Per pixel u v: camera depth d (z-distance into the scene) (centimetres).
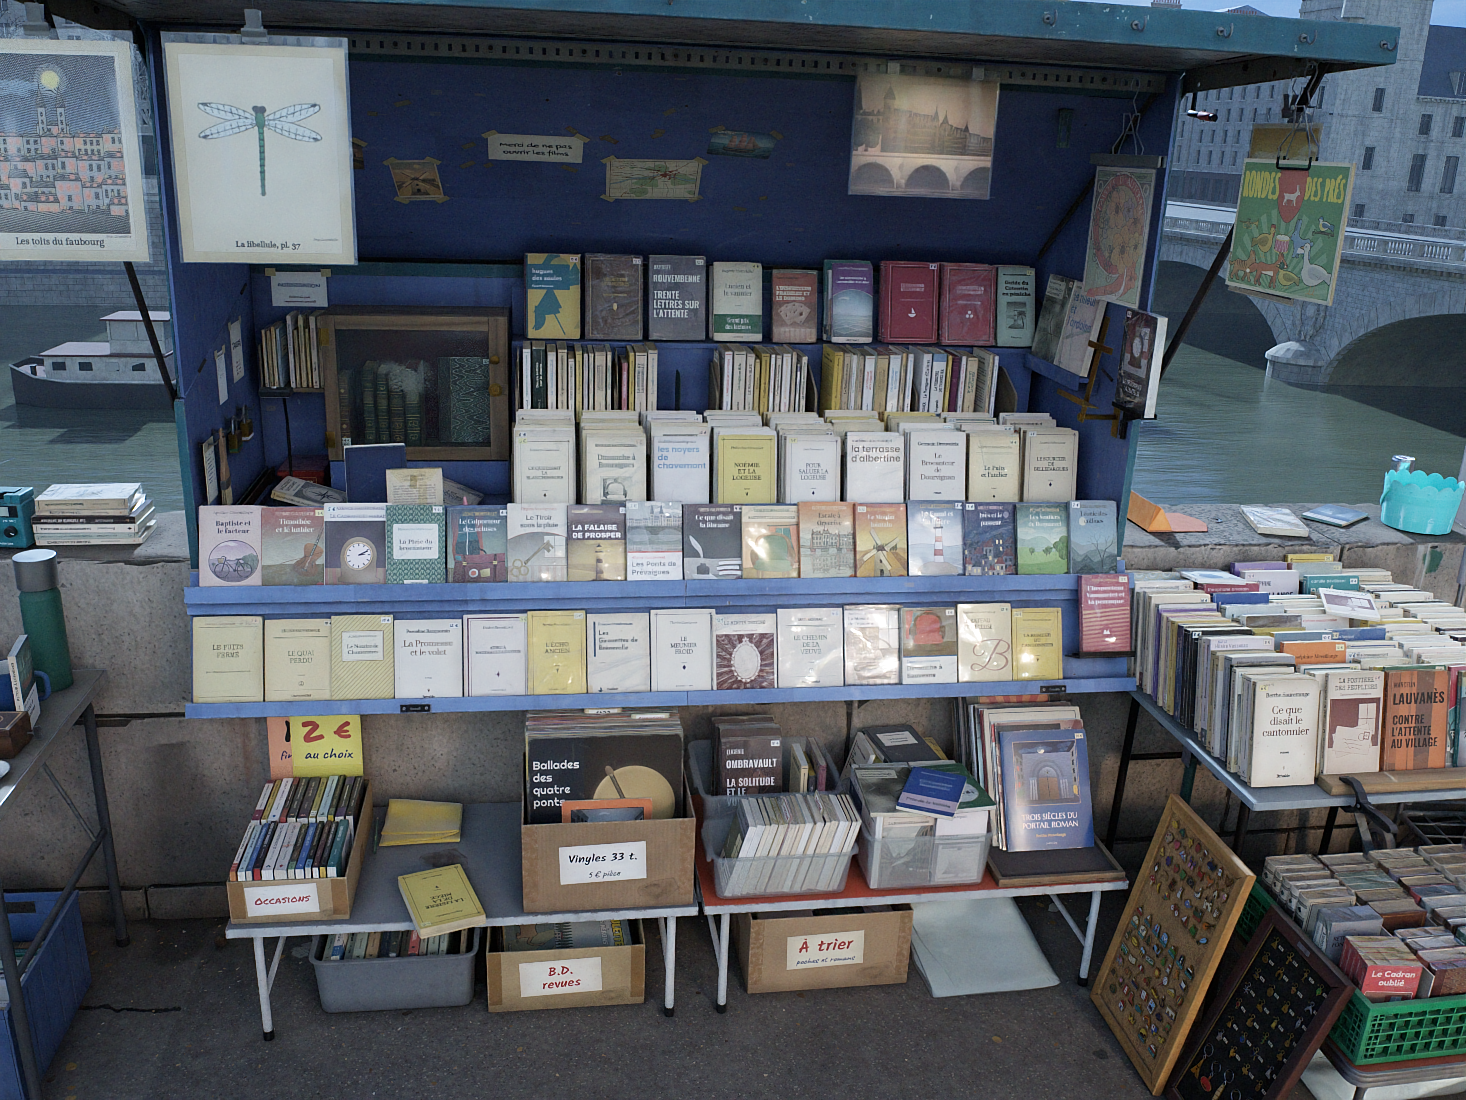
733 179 274.5
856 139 242.8
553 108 247.3
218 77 160.1
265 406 301.2
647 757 249.9
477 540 250.9
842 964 266.3
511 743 280.8
